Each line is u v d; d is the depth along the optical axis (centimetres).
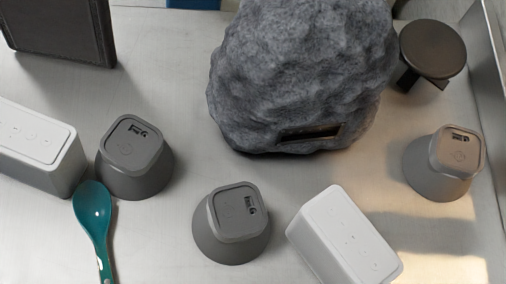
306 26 58.0
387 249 61.7
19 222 66.9
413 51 78.3
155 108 75.4
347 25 59.1
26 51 75.6
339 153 76.3
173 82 77.3
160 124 74.5
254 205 64.6
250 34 61.4
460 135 72.2
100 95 75.1
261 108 64.1
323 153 76.0
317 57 60.2
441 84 82.9
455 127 72.1
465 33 85.9
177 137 74.1
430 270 71.3
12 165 63.3
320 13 58.4
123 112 74.5
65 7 65.5
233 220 63.5
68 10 65.9
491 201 76.4
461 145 71.5
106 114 74.1
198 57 79.5
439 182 72.6
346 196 63.6
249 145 70.4
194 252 68.2
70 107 73.8
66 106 73.8
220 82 69.0
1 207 67.4
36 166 60.2
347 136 72.4
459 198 75.8
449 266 71.8
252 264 68.6
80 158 66.7
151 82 76.9
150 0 99.3
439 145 70.8
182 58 79.1
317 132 71.5
